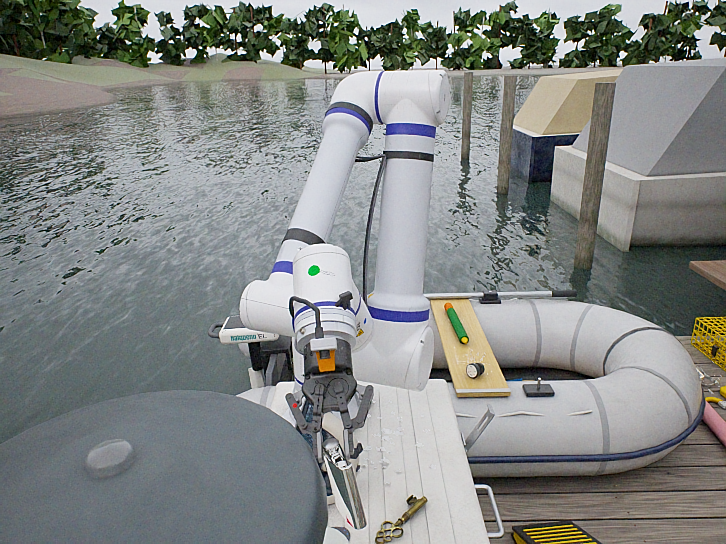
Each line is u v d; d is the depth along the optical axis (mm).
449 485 1238
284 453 297
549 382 2039
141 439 284
